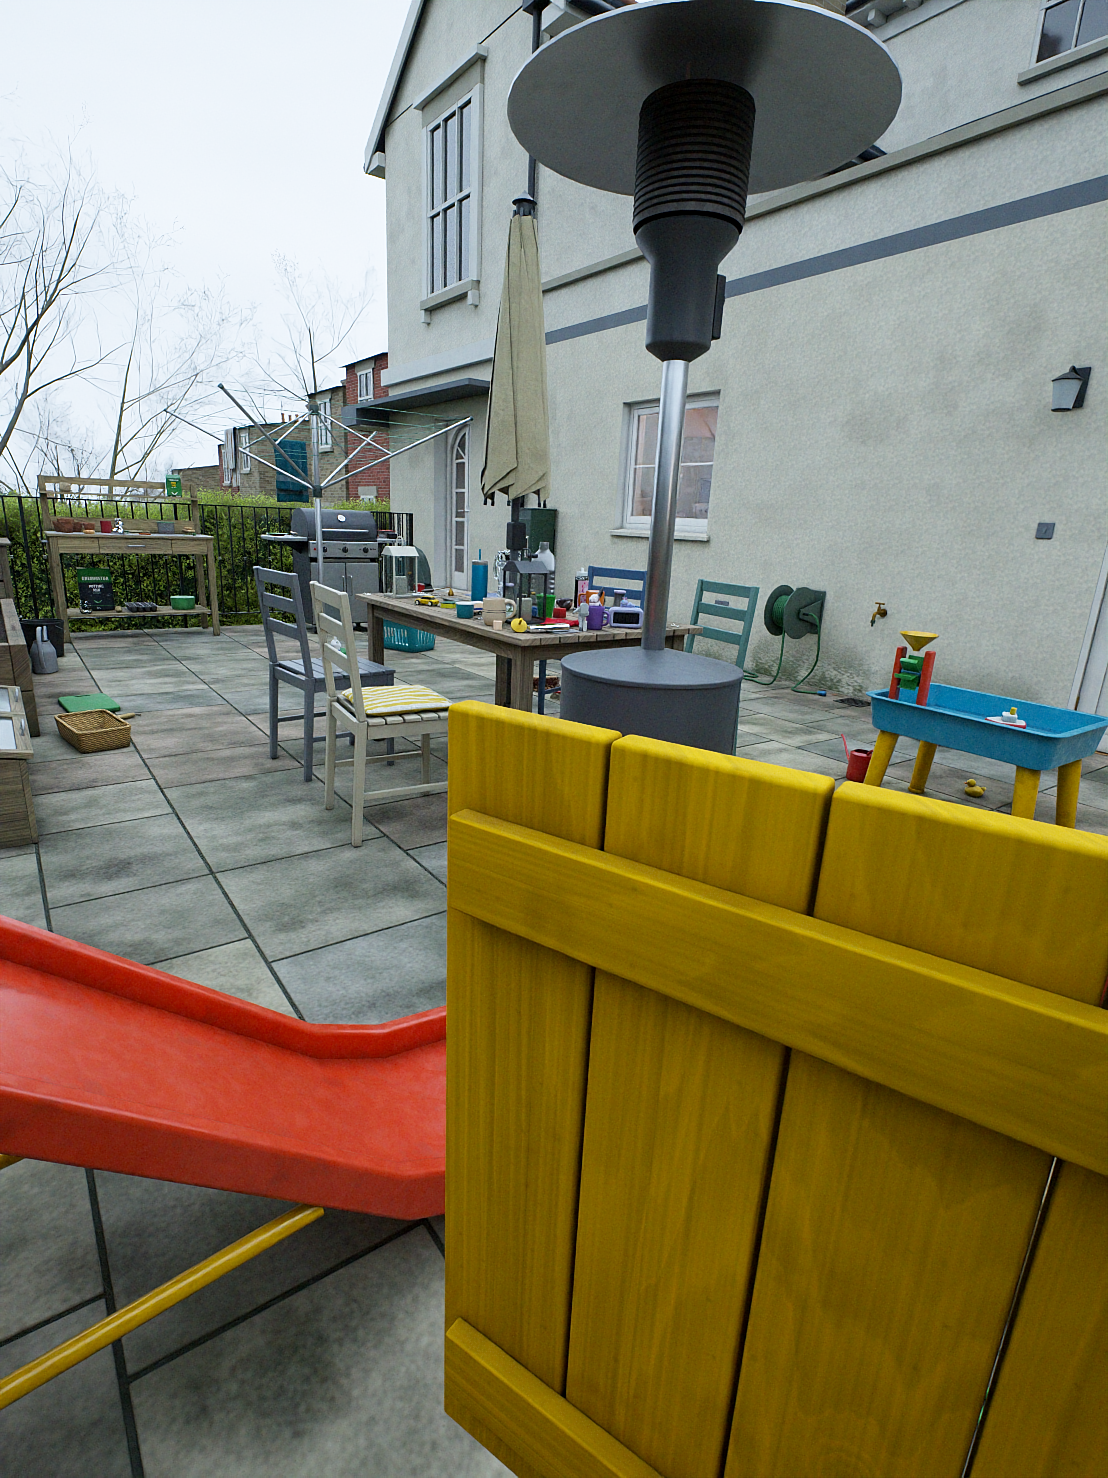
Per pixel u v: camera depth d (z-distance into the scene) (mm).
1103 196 3928
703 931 296
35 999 1006
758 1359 344
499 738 353
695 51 1479
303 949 2039
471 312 8828
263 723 4131
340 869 2501
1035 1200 261
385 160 10006
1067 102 3962
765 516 5885
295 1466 939
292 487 5619
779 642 5933
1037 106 4067
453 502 10220
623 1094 356
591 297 7150
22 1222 1239
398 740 3934
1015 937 246
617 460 7155
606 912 321
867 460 5153
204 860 2529
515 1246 425
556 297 7561
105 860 2490
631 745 315
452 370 9336
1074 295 4085
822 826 279
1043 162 4120
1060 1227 258
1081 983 238
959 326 4572
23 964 1064
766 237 5557
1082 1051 230
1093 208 3969
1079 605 4256
